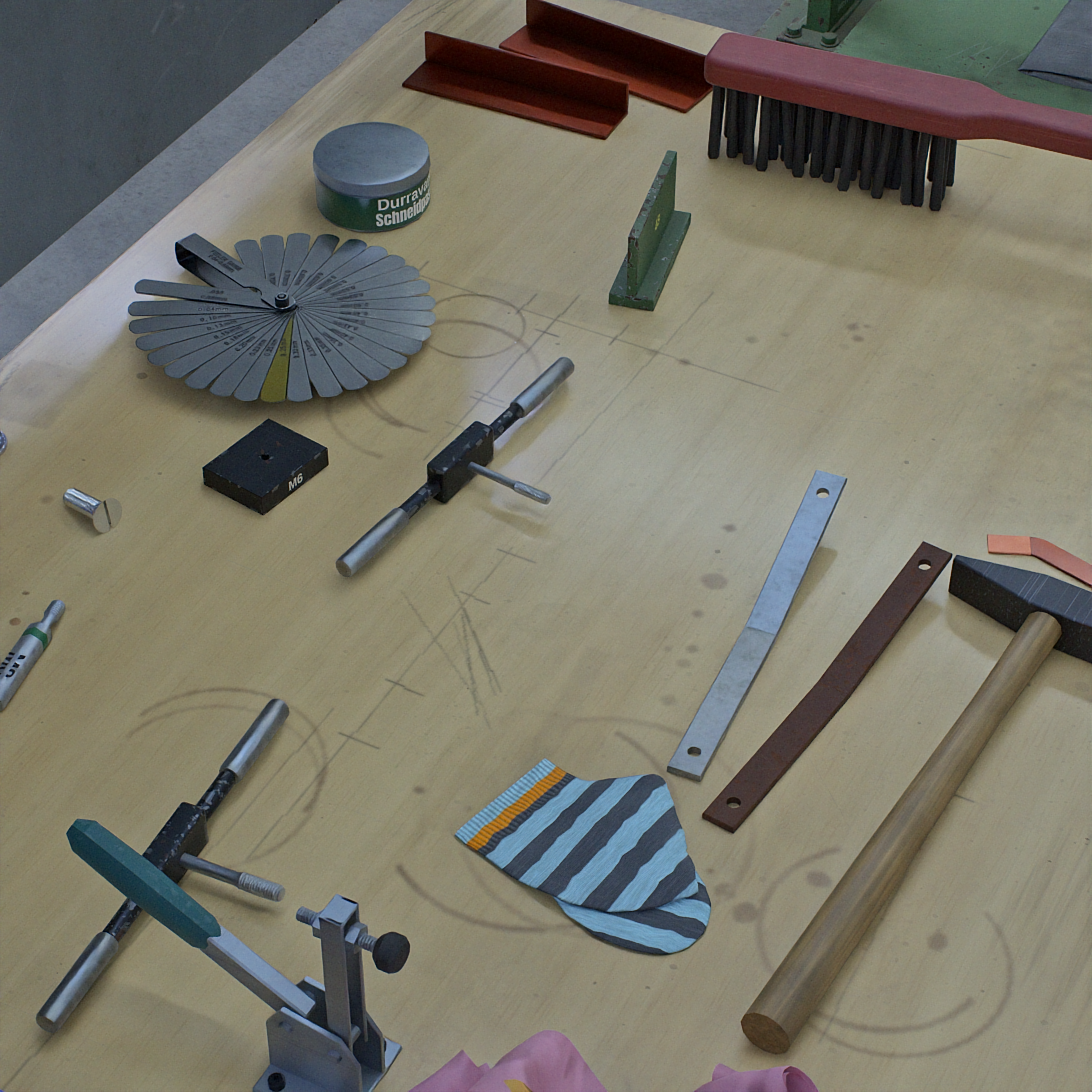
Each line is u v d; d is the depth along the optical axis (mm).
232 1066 986
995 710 1112
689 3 3329
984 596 1178
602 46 1570
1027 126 1388
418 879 1059
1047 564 1212
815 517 1207
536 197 1452
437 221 1433
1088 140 1378
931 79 1419
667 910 1043
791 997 986
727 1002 1011
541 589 1197
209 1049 992
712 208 1444
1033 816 1088
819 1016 1006
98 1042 994
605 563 1211
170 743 1119
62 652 1163
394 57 1570
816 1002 995
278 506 1243
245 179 1465
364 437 1284
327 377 1300
